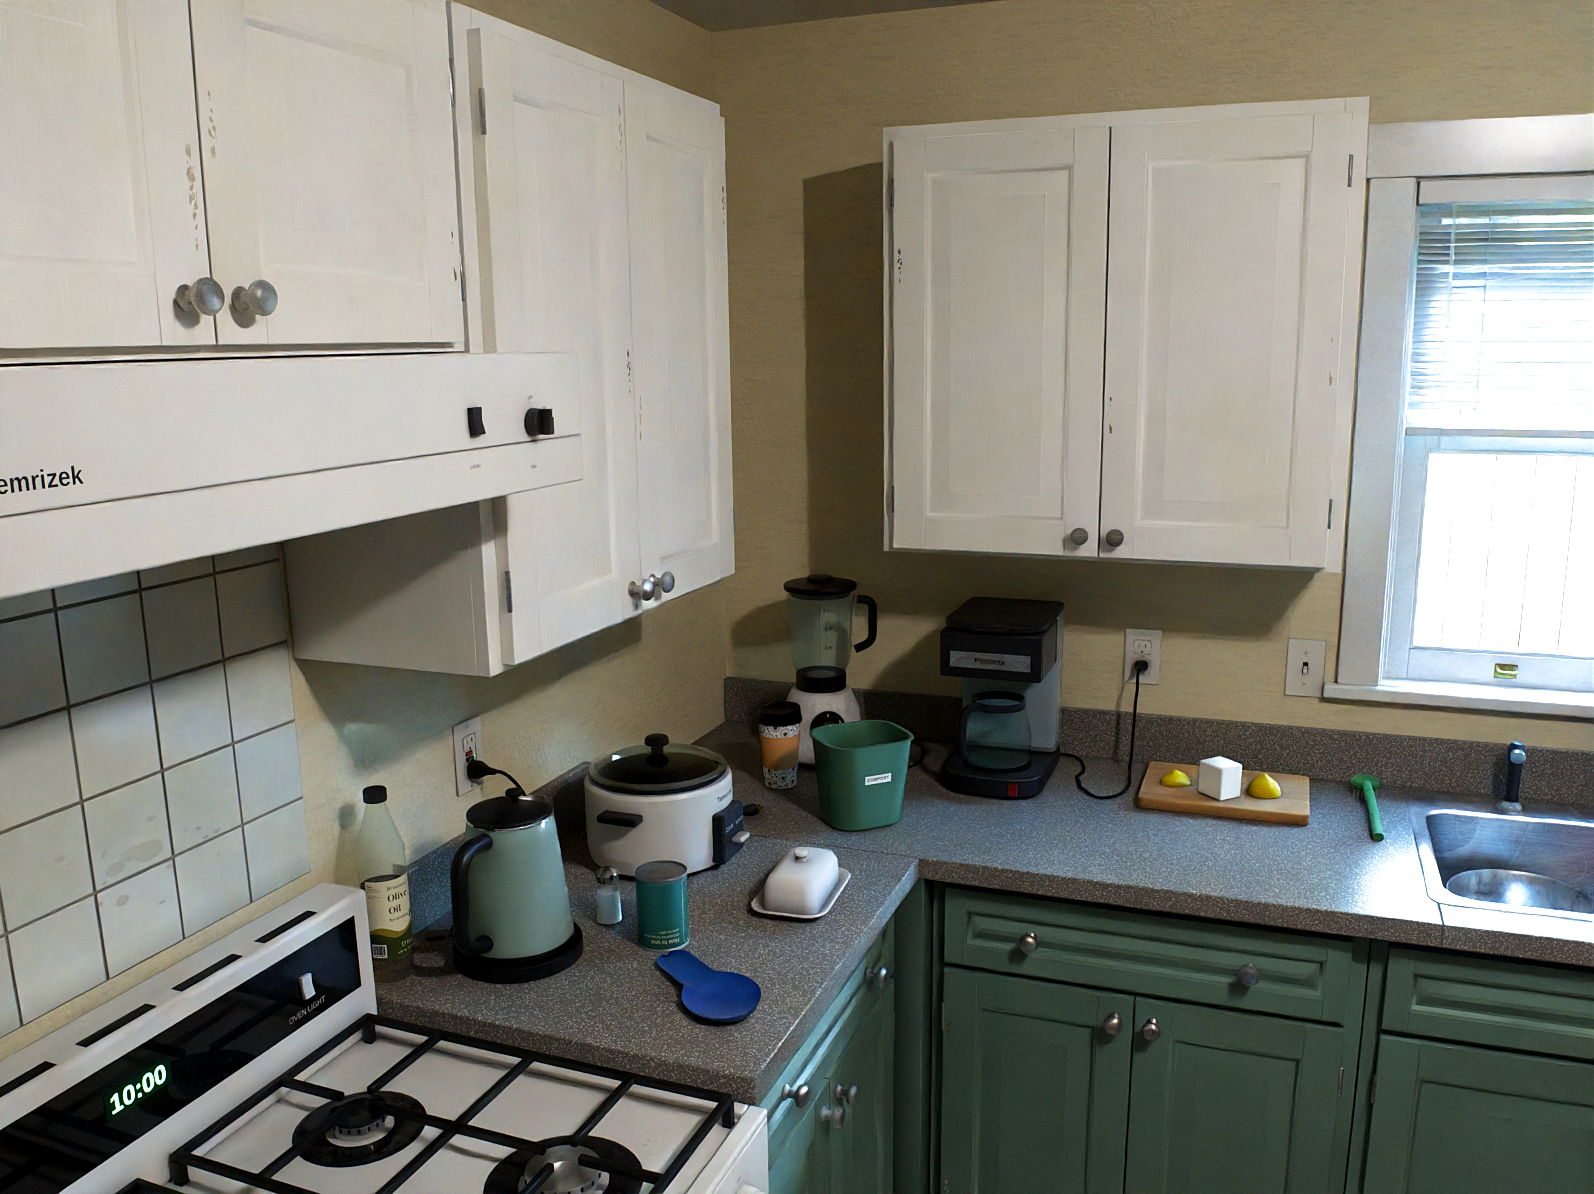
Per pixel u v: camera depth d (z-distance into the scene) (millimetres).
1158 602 2518
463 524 1483
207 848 1495
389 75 1258
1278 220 2015
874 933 1899
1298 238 2015
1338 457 2067
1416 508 2376
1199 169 2048
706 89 2623
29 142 893
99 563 826
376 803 1667
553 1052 1583
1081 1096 2137
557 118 1549
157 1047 1325
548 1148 1411
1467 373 2240
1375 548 2336
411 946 1720
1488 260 2199
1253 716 2493
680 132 1838
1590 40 2069
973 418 2259
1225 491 2126
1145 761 2568
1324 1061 1966
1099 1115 2124
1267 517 2114
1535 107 2119
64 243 933
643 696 2530
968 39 2441
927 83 2486
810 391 2699
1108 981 2072
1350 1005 1954
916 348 2271
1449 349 2252
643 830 1993
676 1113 1479
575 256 1596
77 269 938
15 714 1248
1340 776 2433
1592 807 2268
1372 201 2226
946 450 2290
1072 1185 2173
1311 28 2221
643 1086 1519
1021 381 2215
